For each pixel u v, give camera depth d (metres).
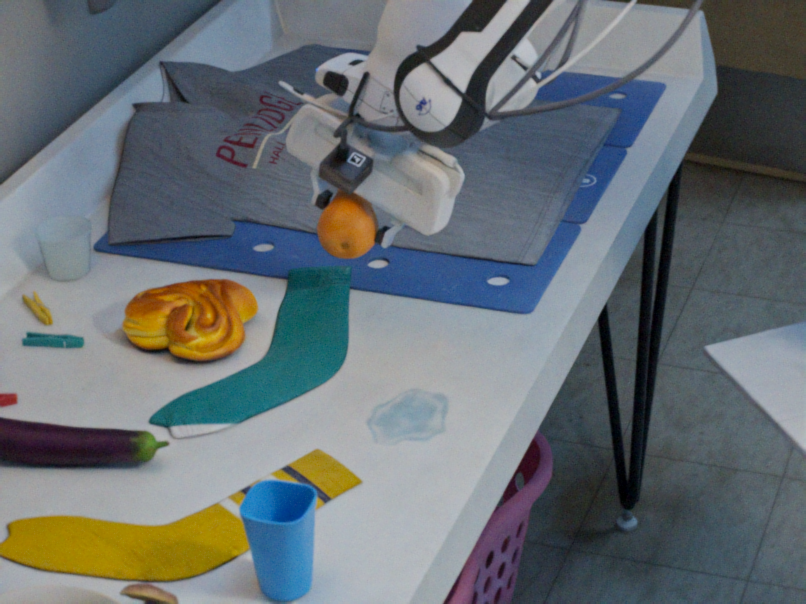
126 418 2.020
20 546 1.820
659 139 2.570
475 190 2.434
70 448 1.920
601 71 2.782
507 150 2.534
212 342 2.089
